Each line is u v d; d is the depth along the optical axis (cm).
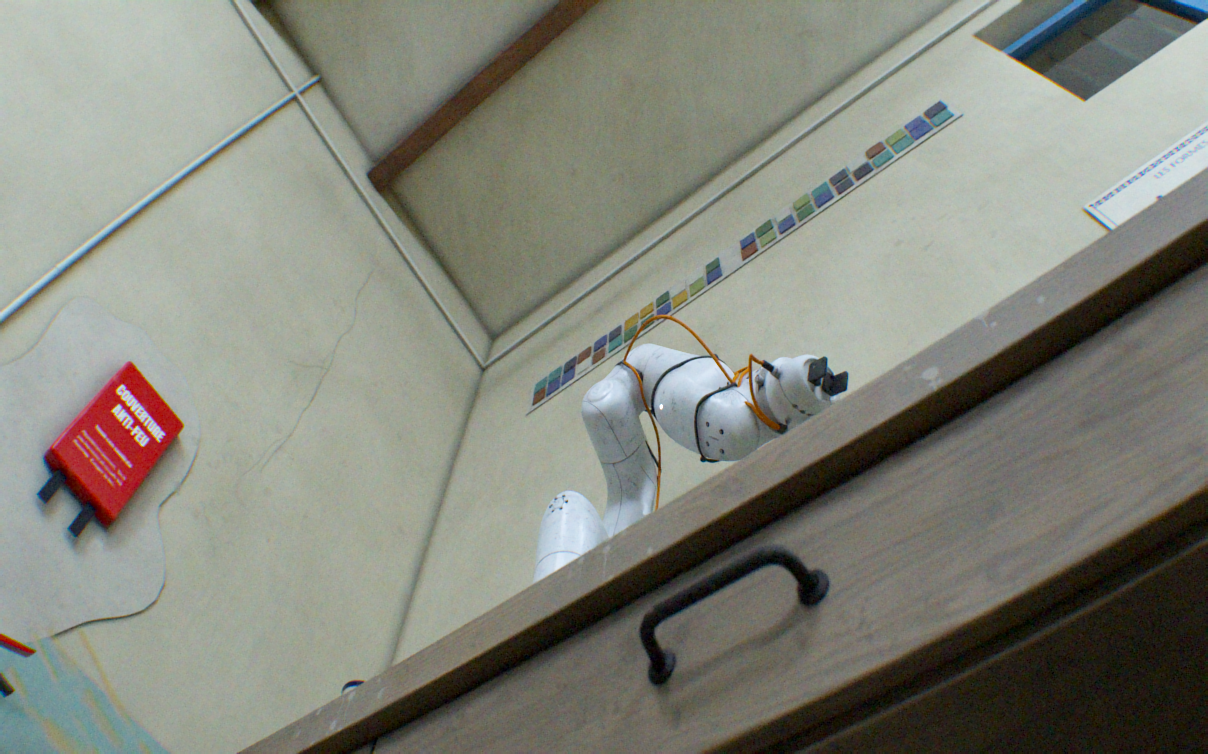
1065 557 33.6
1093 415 37.7
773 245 221.3
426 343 276.0
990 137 186.7
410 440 243.1
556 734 46.7
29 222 142.6
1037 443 38.9
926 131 208.1
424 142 277.7
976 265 156.2
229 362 183.9
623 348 237.5
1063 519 35.0
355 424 220.9
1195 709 36.9
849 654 37.7
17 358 130.2
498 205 300.4
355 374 230.3
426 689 56.1
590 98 281.1
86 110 167.6
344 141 278.1
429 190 297.7
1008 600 34.1
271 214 221.9
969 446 41.8
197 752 135.1
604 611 52.1
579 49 273.1
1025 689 35.5
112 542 135.5
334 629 181.7
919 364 46.2
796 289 195.8
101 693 121.8
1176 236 39.3
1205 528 31.8
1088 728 37.2
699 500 50.6
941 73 229.8
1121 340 39.7
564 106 282.5
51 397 134.0
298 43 271.6
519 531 200.0
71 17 171.9
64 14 169.9
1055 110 176.1
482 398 286.5
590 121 285.0
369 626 193.3
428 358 273.1
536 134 287.4
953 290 155.5
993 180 173.1
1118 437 35.9
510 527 204.5
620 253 301.1
